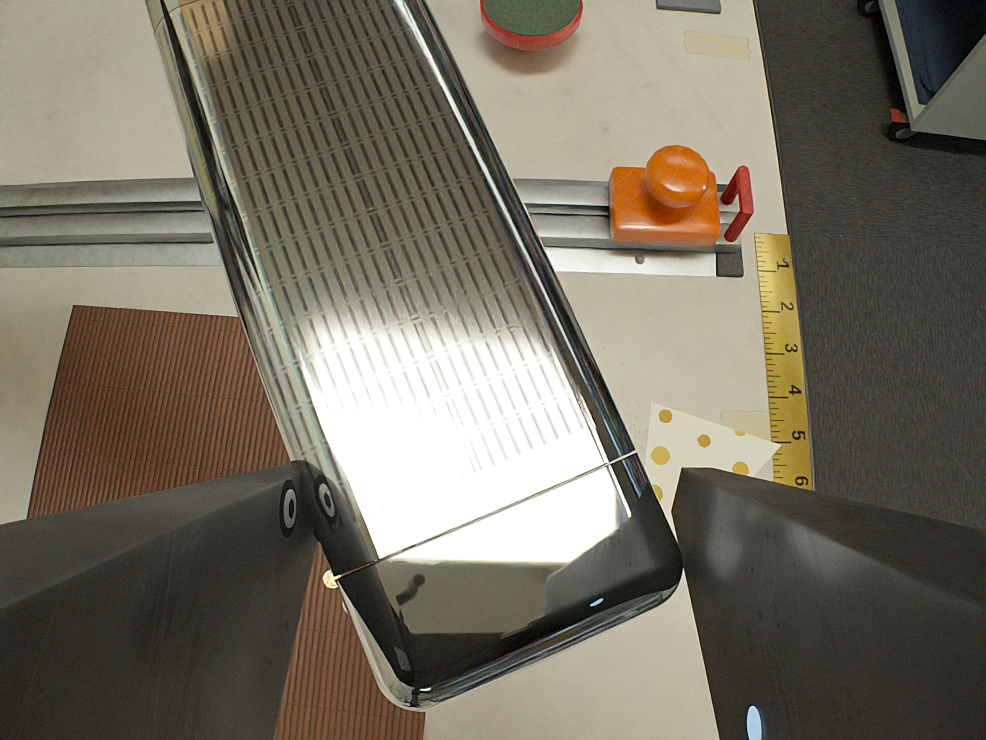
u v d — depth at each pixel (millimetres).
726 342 406
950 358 1364
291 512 102
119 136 440
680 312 410
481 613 103
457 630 102
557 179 431
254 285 111
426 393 110
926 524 67
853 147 1492
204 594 71
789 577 72
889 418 1330
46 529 61
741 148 440
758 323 409
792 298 412
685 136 442
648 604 108
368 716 348
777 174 436
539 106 446
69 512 70
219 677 74
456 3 469
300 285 111
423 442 108
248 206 113
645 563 107
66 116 445
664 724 351
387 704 350
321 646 357
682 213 388
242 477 101
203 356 397
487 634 102
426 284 114
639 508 110
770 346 404
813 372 1353
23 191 410
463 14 466
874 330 1378
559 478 109
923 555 55
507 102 447
